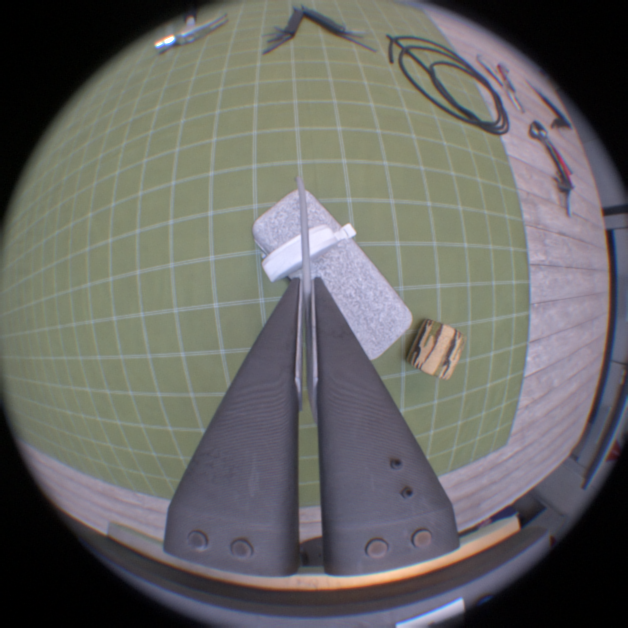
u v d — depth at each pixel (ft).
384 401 0.198
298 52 0.623
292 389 0.217
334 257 0.612
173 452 0.774
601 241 0.961
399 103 0.704
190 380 0.751
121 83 0.510
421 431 0.871
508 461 1.010
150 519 0.811
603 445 1.068
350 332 0.273
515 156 0.786
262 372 0.223
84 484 0.741
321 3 0.543
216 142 0.662
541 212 0.836
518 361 0.900
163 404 0.749
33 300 0.603
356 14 0.583
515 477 1.065
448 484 0.952
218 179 0.684
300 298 0.333
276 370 0.226
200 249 0.707
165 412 0.753
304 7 0.514
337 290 0.622
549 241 0.860
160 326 0.719
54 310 0.637
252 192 0.704
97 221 0.633
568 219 0.872
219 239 0.711
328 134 0.701
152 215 0.669
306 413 0.806
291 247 0.435
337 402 0.198
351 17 0.588
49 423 0.673
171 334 0.727
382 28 0.617
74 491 0.734
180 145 0.644
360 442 0.167
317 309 0.311
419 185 0.755
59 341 0.656
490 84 0.677
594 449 1.237
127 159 0.616
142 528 0.816
